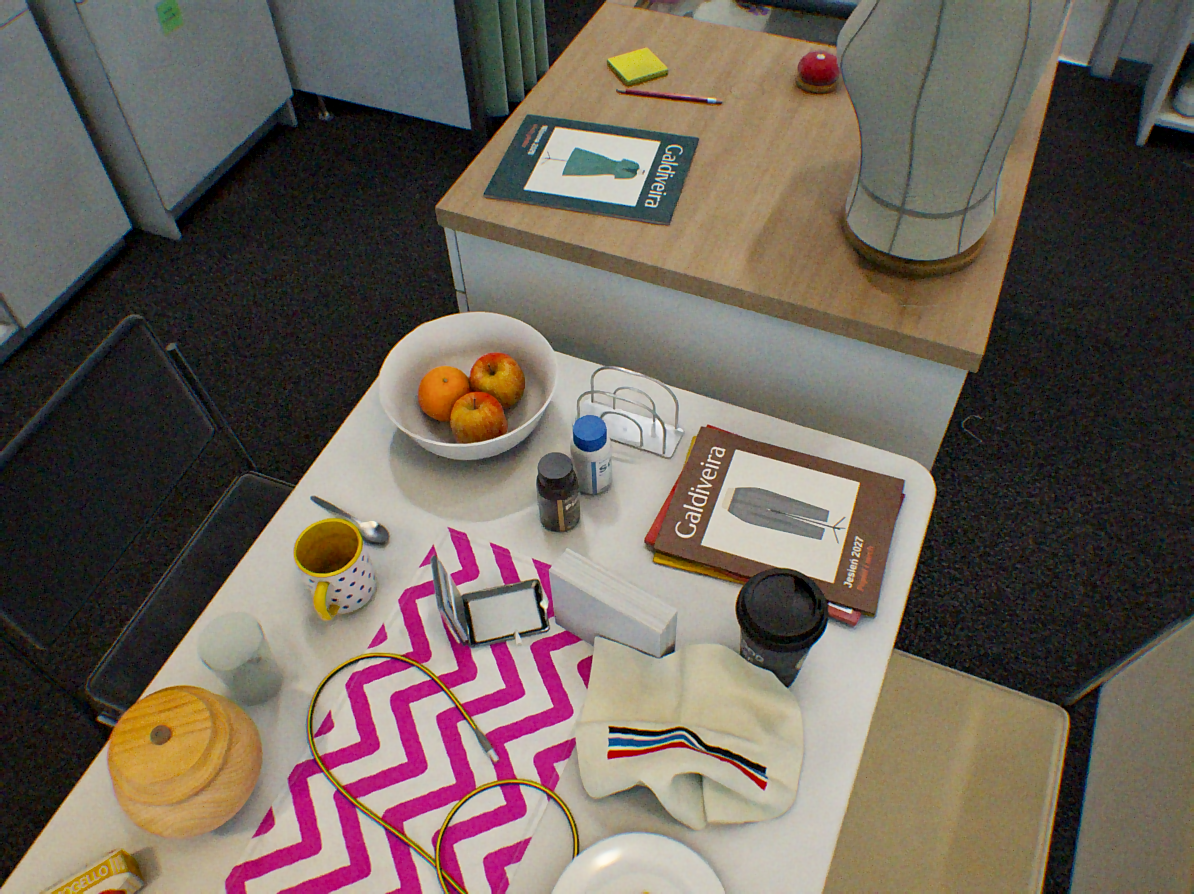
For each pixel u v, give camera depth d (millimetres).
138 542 2205
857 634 1211
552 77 1684
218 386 2486
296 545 1196
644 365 1569
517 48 2890
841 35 1180
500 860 1057
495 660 1201
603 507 1335
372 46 2883
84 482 1431
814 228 1429
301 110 3220
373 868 1055
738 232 1427
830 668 1185
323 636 1227
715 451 1364
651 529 1295
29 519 1355
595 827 1077
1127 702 1237
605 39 1755
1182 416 2352
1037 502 2212
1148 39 3100
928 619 2042
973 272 1366
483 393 1359
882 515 1294
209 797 995
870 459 1373
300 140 3118
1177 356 2470
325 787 1110
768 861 1051
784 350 1423
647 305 1467
